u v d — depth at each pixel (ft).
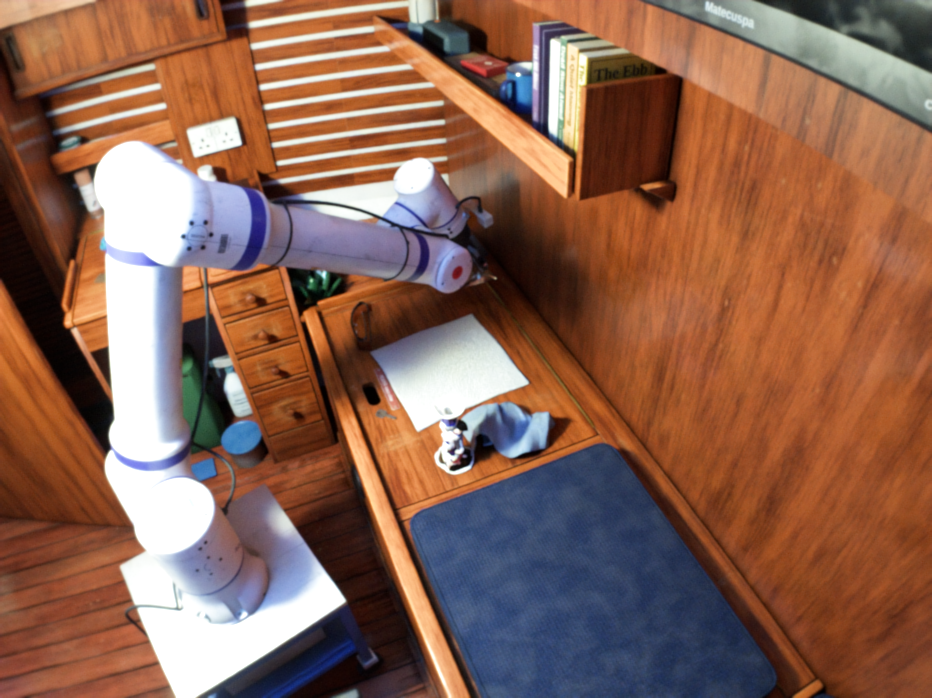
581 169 2.949
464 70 4.281
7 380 4.460
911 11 0.677
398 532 3.824
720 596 3.296
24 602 5.244
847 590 2.665
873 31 0.747
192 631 3.768
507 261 5.834
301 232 3.137
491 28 4.599
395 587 5.283
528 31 4.084
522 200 5.094
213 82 5.429
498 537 3.661
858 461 2.452
